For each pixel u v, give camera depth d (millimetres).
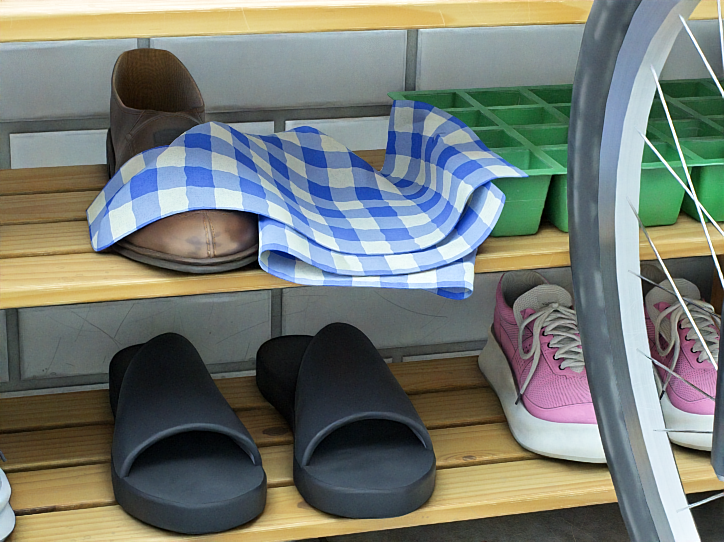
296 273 1058
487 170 1097
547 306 1293
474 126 1251
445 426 1290
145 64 1258
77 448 1227
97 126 1321
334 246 1081
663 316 1310
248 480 1138
